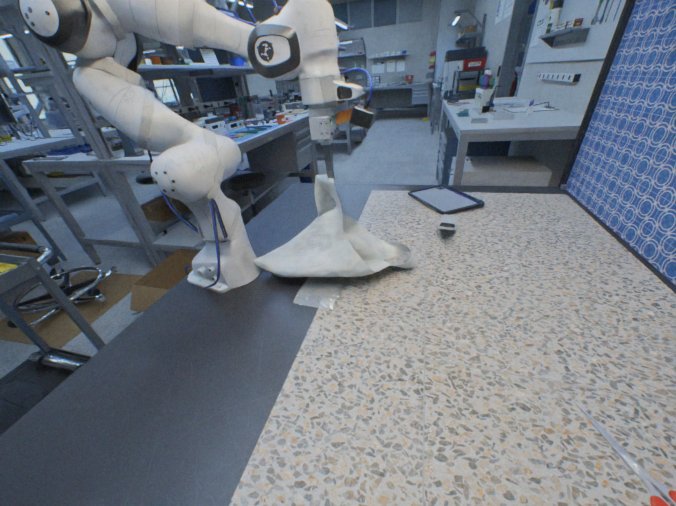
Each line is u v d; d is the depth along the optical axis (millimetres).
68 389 553
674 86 710
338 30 7755
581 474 378
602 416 436
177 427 474
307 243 765
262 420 472
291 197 1365
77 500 398
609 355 522
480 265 786
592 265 747
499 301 662
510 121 1769
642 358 512
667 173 710
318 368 547
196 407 501
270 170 2957
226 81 3082
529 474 382
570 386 479
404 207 1159
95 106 590
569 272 731
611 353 525
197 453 437
